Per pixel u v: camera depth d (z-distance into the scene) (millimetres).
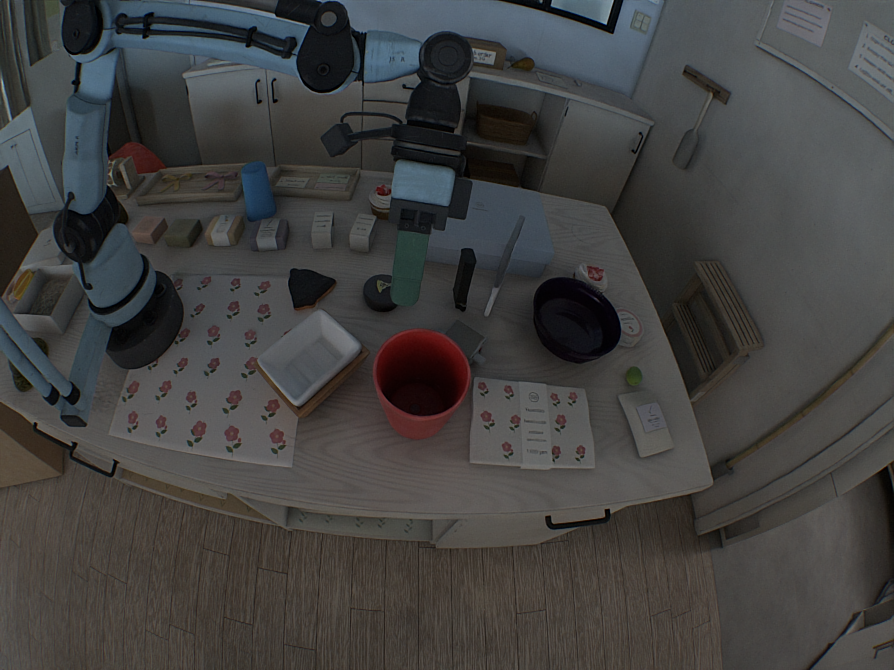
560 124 1669
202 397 410
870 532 1004
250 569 876
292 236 623
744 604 903
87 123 198
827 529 1083
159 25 168
